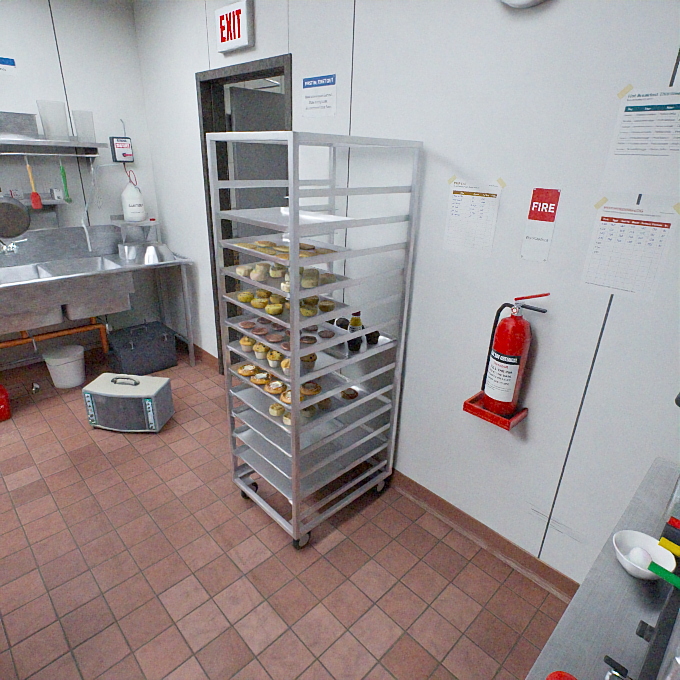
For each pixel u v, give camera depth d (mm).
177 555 1991
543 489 1785
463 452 2031
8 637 1636
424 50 1687
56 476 2443
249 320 1983
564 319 1561
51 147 3101
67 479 2424
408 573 1942
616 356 1470
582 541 1719
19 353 3336
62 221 3278
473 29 1540
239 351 1944
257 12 2286
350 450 2242
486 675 1566
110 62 3194
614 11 1253
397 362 2103
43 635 1646
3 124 2674
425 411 2135
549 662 770
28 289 2722
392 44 1778
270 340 1752
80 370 3362
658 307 1352
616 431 1528
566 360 1592
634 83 1261
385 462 2329
